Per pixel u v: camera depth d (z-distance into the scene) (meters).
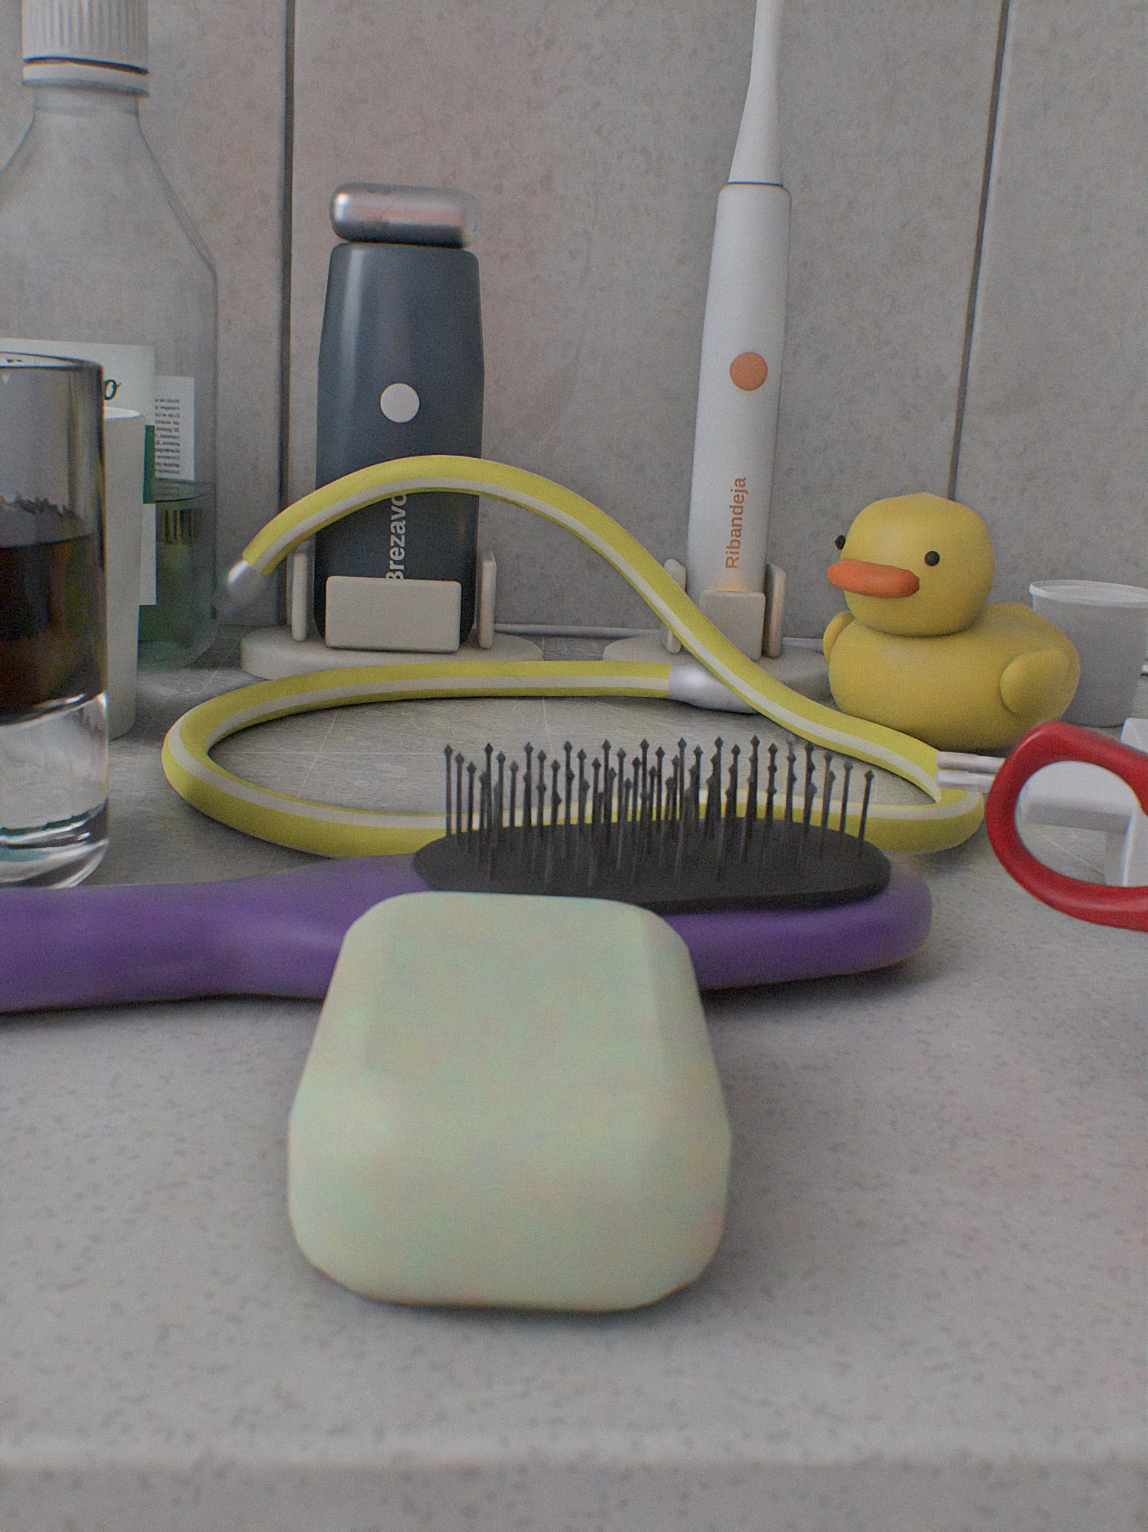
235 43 0.582
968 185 0.615
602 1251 0.196
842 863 0.313
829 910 0.303
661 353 0.620
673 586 0.519
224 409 0.612
